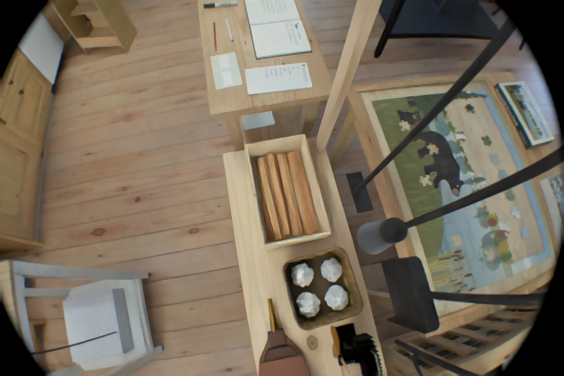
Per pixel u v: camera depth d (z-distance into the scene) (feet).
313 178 2.537
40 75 5.000
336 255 2.570
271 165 2.770
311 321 2.350
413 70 5.886
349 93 2.798
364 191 1.681
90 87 5.810
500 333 2.993
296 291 2.468
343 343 2.260
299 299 2.373
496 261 2.169
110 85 5.808
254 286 2.503
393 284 1.410
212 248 4.583
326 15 6.494
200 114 5.491
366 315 2.406
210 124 5.408
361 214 4.765
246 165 2.919
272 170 2.753
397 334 4.089
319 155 2.954
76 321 3.419
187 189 4.945
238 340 4.096
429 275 2.155
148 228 4.703
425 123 0.870
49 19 5.204
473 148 2.555
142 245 4.601
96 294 3.554
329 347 2.318
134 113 5.527
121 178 5.029
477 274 2.137
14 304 1.675
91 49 6.233
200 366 3.959
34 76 4.805
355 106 2.742
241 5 3.107
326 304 2.427
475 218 2.305
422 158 2.508
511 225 2.282
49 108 5.531
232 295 4.327
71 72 6.003
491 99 2.771
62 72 6.020
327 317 2.324
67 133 5.399
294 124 4.034
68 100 5.704
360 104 2.695
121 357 3.560
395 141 2.570
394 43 6.174
